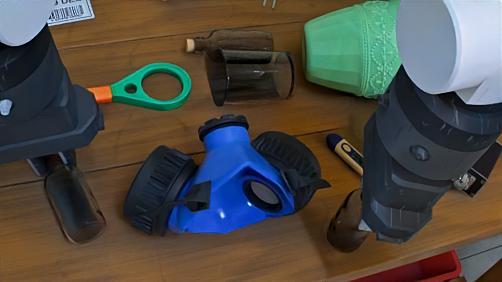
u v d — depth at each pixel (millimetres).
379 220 498
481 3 336
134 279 581
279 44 794
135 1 788
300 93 754
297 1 848
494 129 403
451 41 334
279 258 625
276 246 632
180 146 677
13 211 594
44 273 565
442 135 411
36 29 410
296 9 838
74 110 539
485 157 705
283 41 798
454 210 701
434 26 346
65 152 586
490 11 336
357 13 703
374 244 655
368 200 509
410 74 379
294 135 717
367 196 514
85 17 755
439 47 345
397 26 382
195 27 782
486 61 340
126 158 655
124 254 594
